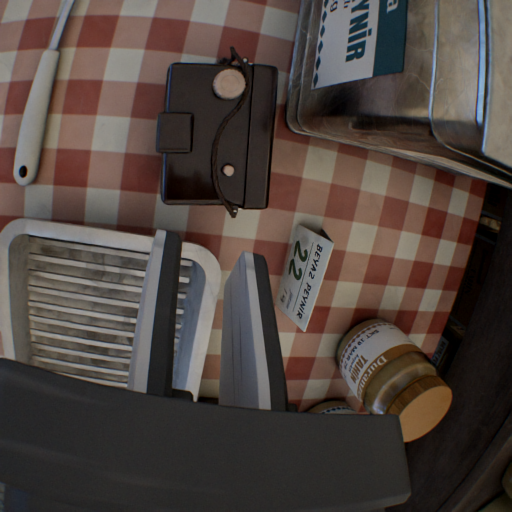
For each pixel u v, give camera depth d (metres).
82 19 0.234
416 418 0.299
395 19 0.139
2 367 0.052
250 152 0.233
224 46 0.274
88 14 0.233
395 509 0.484
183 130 0.214
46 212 0.291
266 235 0.347
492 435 0.344
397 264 0.393
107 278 0.324
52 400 0.054
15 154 0.255
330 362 0.421
